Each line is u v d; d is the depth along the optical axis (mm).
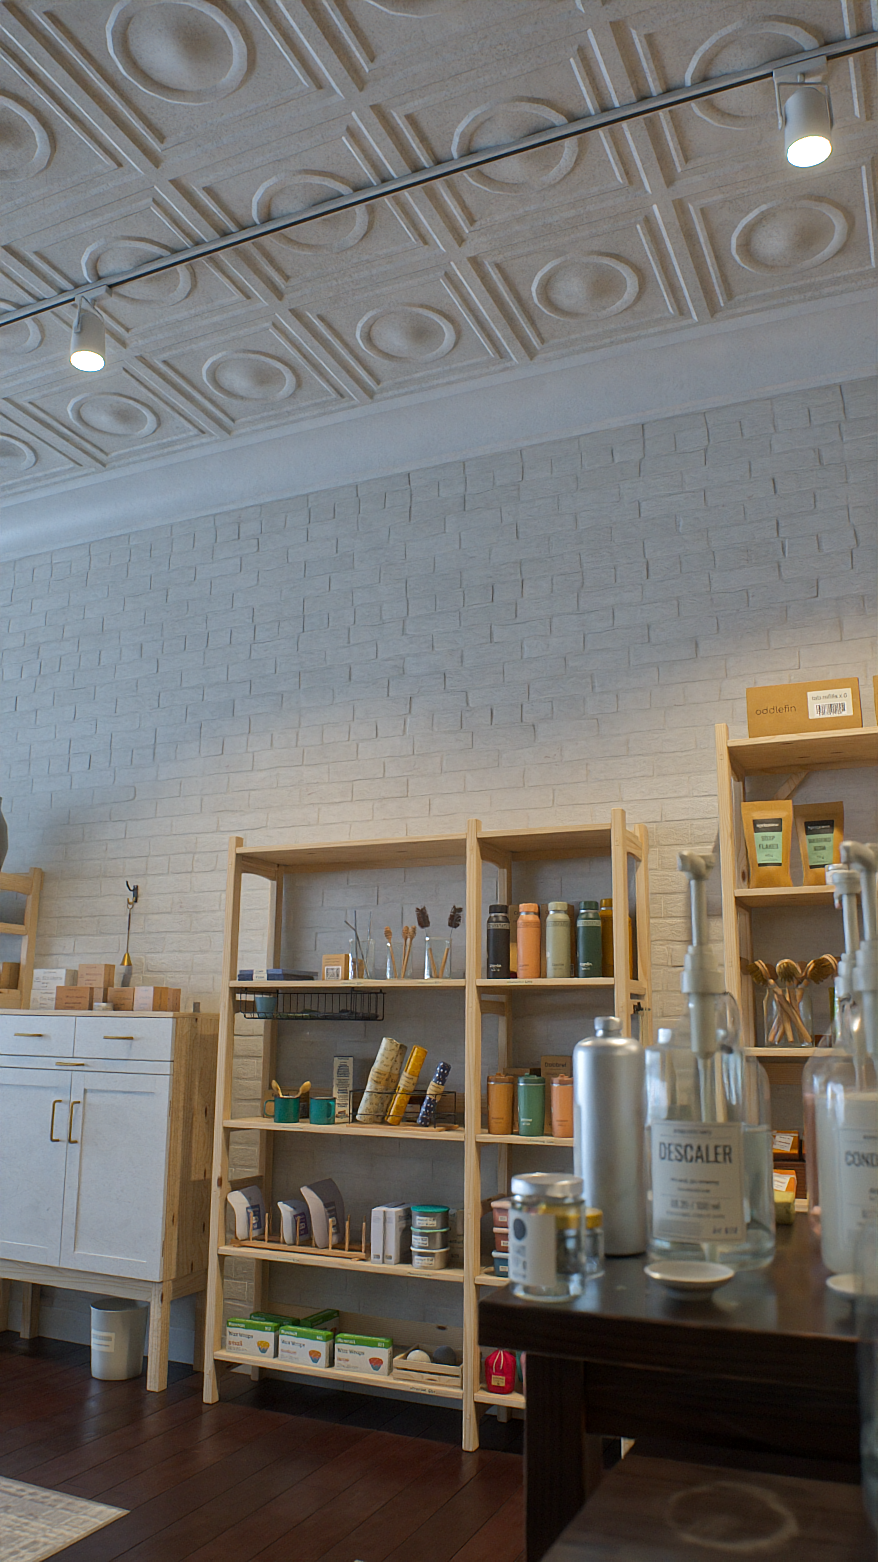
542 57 2437
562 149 2710
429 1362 3010
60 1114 3618
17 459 4258
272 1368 3130
